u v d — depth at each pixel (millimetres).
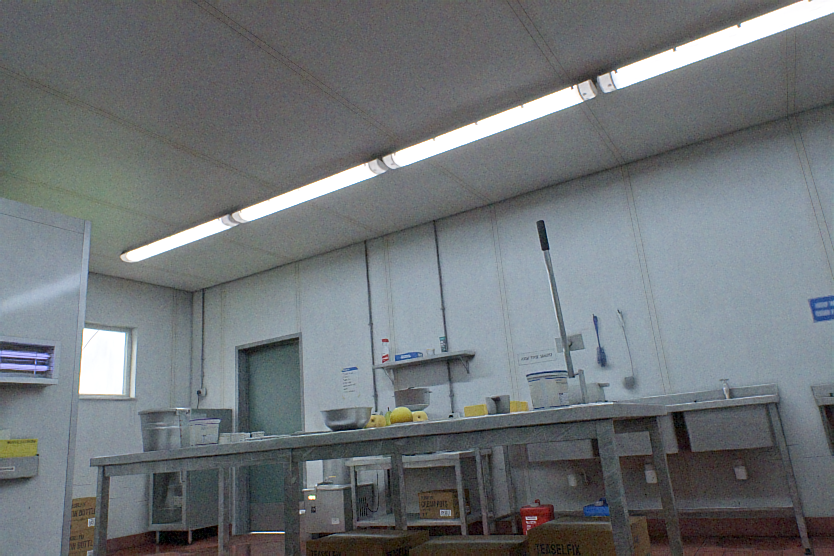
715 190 4597
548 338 5070
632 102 4056
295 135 4102
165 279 7034
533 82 3725
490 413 1898
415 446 1916
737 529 4097
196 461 2430
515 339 5224
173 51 3162
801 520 3448
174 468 2491
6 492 3227
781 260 4276
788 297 4211
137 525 6383
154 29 2991
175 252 6166
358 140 4242
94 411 6248
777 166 4404
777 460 4064
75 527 5483
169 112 3707
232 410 6875
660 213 4780
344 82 3558
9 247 3505
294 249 6388
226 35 3077
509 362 5213
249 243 6093
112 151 4103
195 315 7535
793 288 4205
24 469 3278
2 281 3434
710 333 4427
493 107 3968
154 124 3823
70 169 4297
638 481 4493
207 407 7102
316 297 6529
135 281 6982
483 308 5444
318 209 5389
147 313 7028
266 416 6791
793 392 4090
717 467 4241
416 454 5481
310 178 4766
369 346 6032
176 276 6957
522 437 1738
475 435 1816
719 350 4375
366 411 2194
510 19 3142
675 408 3875
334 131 4094
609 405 1596
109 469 2717
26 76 3259
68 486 3501
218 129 3945
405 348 5802
